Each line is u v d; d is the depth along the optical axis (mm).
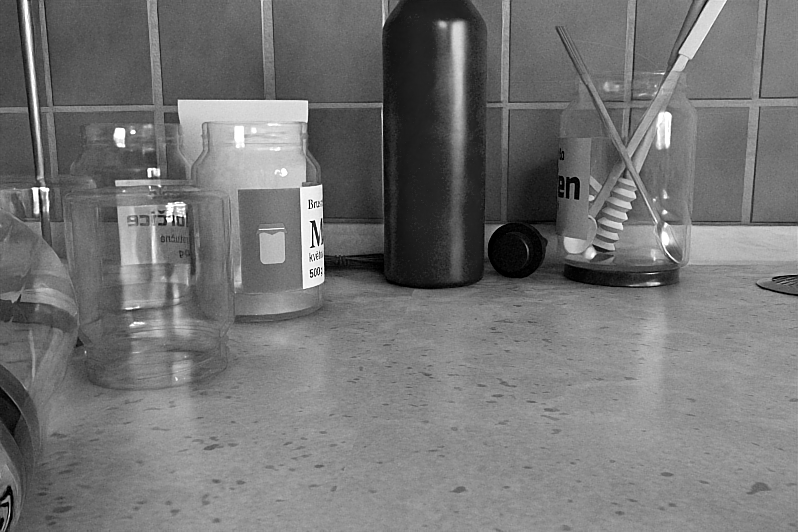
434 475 231
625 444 254
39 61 657
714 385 313
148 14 640
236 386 316
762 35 594
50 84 660
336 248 641
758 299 477
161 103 653
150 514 208
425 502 214
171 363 349
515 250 539
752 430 265
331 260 597
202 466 239
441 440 258
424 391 308
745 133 608
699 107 608
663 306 459
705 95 606
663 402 293
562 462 240
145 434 265
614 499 215
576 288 516
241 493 220
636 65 607
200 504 214
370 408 289
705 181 617
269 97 642
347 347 374
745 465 237
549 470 234
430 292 506
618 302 471
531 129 624
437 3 487
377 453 248
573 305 464
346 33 626
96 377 329
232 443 257
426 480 228
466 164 504
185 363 349
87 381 324
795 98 600
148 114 654
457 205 505
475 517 205
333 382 320
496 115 625
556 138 623
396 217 516
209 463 241
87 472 235
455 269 512
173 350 370
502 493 219
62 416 283
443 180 500
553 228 629
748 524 201
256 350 369
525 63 616
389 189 520
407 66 492
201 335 398
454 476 230
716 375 326
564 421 274
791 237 608
